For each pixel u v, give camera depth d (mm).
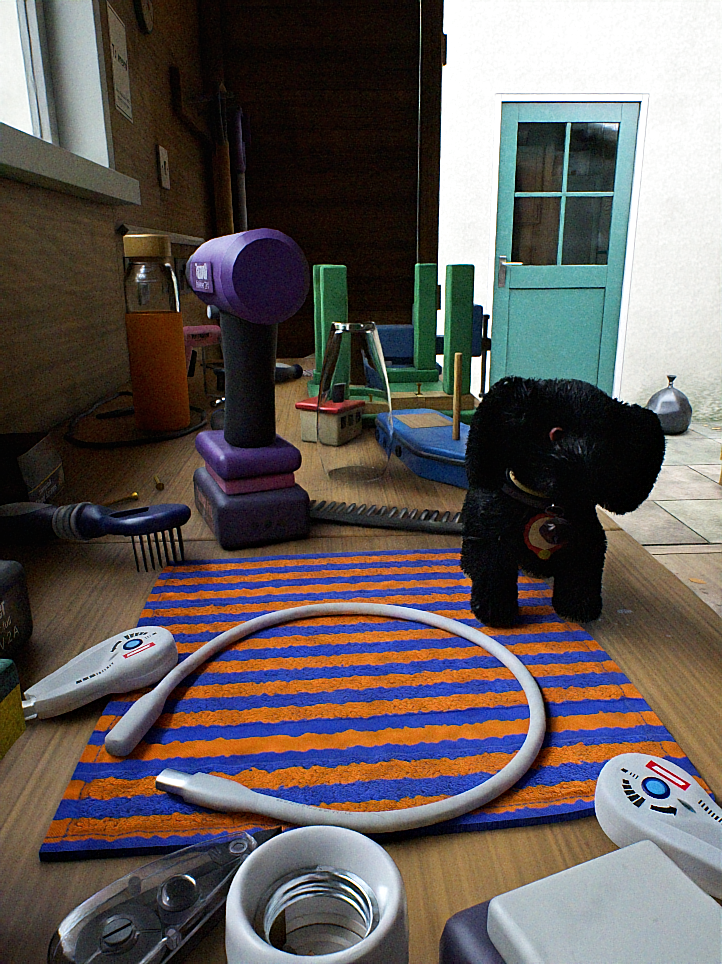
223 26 2304
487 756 311
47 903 247
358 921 198
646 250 4737
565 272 4784
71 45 1160
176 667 365
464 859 263
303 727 332
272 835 260
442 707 345
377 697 354
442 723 334
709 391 5036
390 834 272
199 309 2133
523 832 275
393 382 1170
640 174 4602
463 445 703
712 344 4939
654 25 4353
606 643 409
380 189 2468
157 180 1625
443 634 412
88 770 305
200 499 595
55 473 671
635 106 4508
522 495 387
